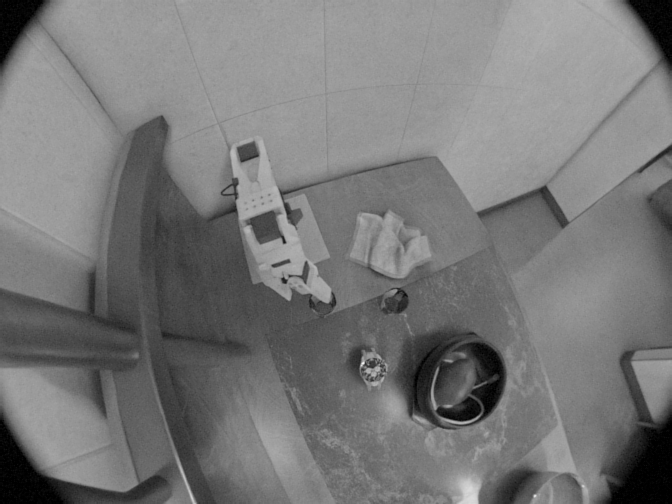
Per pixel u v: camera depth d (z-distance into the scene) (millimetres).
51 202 130
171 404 139
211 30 215
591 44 328
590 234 1421
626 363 863
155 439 111
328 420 374
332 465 330
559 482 234
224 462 210
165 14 165
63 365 73
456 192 597
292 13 236
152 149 240
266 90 346
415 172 621
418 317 461
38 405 69
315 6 235
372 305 473
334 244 530
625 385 831
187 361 213
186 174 428
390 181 605
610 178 895
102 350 102
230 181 502
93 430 101
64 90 139
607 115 758
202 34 214
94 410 112
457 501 271
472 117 564
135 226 191
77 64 149
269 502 230
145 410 121
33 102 102
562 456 278
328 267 508
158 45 196
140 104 255
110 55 168
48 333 64
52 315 71
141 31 167
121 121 257
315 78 357
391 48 334
